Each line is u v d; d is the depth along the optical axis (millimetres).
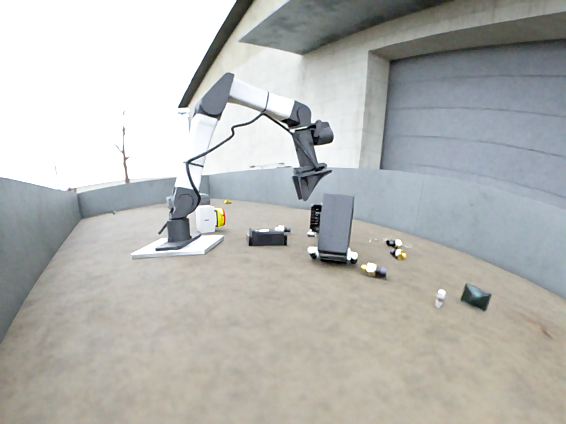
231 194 2489
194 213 1518
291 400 264
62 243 1091
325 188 1500
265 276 528
